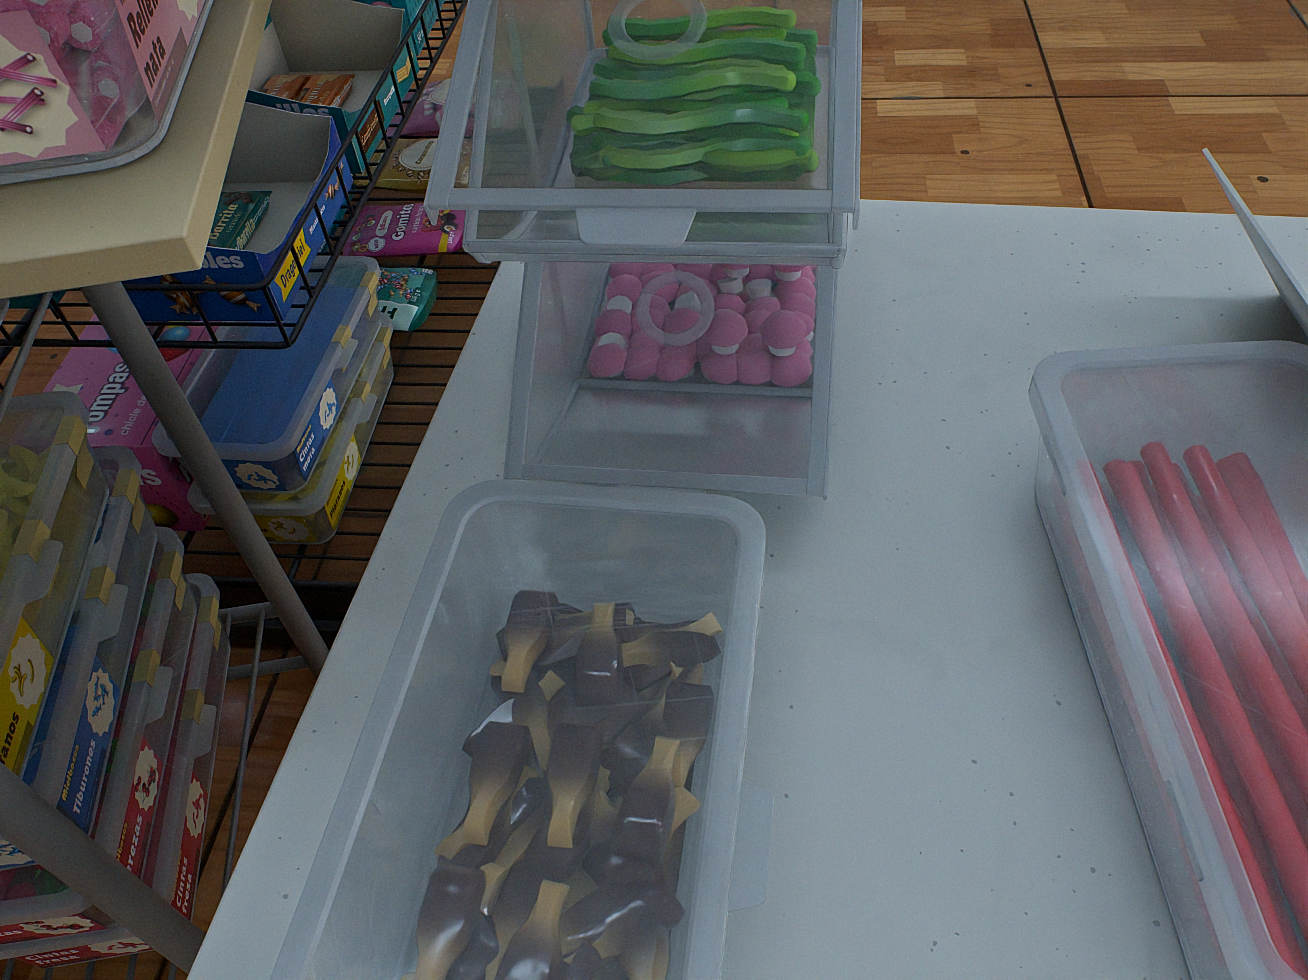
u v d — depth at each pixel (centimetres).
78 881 48.8
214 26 36.8
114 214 28.8
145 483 94.1
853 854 37.9
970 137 155.0
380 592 47.5
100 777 59.5
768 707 42.2
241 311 76.7
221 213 83.1
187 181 29.7
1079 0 183.1
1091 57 169.0
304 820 40.3
